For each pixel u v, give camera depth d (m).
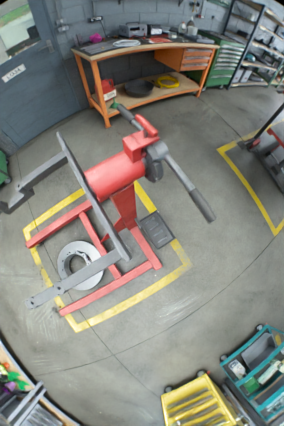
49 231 1.163
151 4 0.498
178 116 1.616
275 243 1.309
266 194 1.423
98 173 0.359
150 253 1.138
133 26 0.658
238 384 0.592
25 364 0.983
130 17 0.643
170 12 0.628
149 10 0.581
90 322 1.160
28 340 1.073
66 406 0.848
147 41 0.738
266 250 1.295
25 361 0.995
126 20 0.672
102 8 0.451
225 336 1.121
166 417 0.558
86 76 1.214
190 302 1.207
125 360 1.079
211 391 0.672
